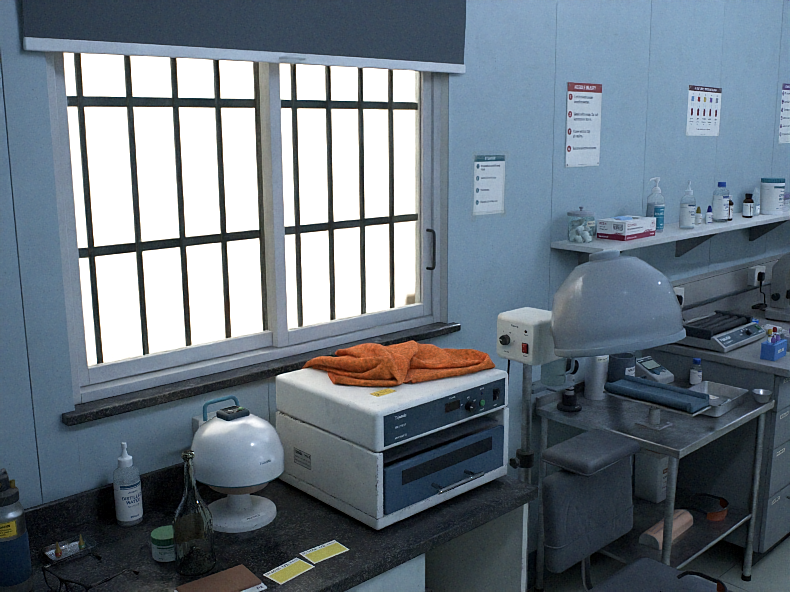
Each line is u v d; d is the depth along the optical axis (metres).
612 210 3.198
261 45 2.020
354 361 1.957
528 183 2.824
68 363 1.819
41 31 1.665
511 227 2.795
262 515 1.872
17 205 1.698
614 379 3.132
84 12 1.715
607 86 3.062
